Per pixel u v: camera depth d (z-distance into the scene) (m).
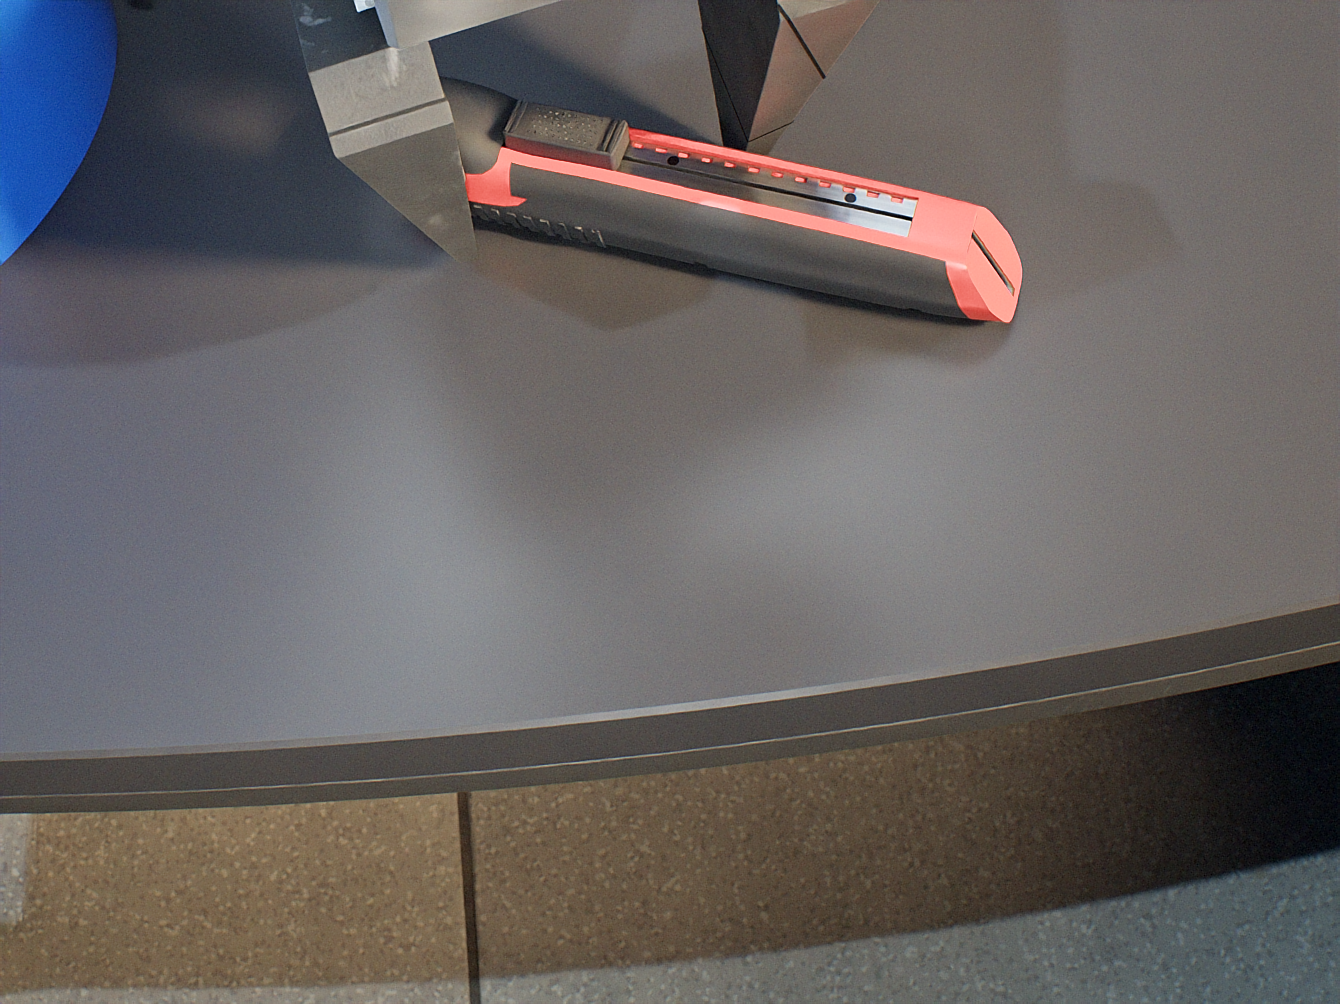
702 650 0.329
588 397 0.374
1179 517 0.317
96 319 0.423
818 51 0.331
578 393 0.375
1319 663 0.356
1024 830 0.955
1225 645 0.310
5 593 0.378
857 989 0.922
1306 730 0.935
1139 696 0.364
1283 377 0.329
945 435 0.345
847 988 0.924
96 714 0.353
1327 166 0.359
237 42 0.475
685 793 1.035
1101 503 0.324
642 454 0.361
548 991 0.973
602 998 0.961
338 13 0.327
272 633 0.356
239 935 1.044
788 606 0.330
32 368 0.418
